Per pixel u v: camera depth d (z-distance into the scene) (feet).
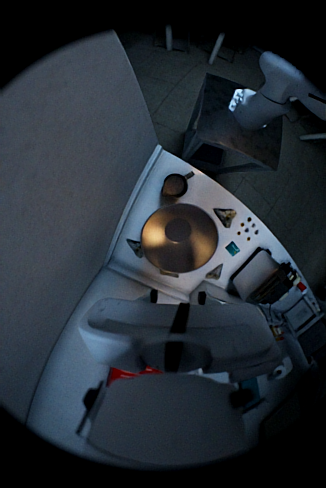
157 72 1.754
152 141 0.973
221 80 0.624
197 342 0.252
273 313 2.811
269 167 1.240
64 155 0.273
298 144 2.316
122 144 0.567
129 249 2.142
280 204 3.923
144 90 2.296
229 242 1.950
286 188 3.526
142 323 0.363
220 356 0.228
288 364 1.249
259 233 1.817
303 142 2.139
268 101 0.386
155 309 0.433
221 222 1.784
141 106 0.413
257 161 1.256
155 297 0.587
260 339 0.240
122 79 0.178
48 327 0.624
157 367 0.298
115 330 0.332
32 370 0.346
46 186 0.279
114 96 0.235
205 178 1.516
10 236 0.209
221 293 2.261
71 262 0.757
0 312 0.183
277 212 4.117
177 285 2.481
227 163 3.548
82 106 0.181
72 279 0.891
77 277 1.001
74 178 0.397
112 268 2.126
